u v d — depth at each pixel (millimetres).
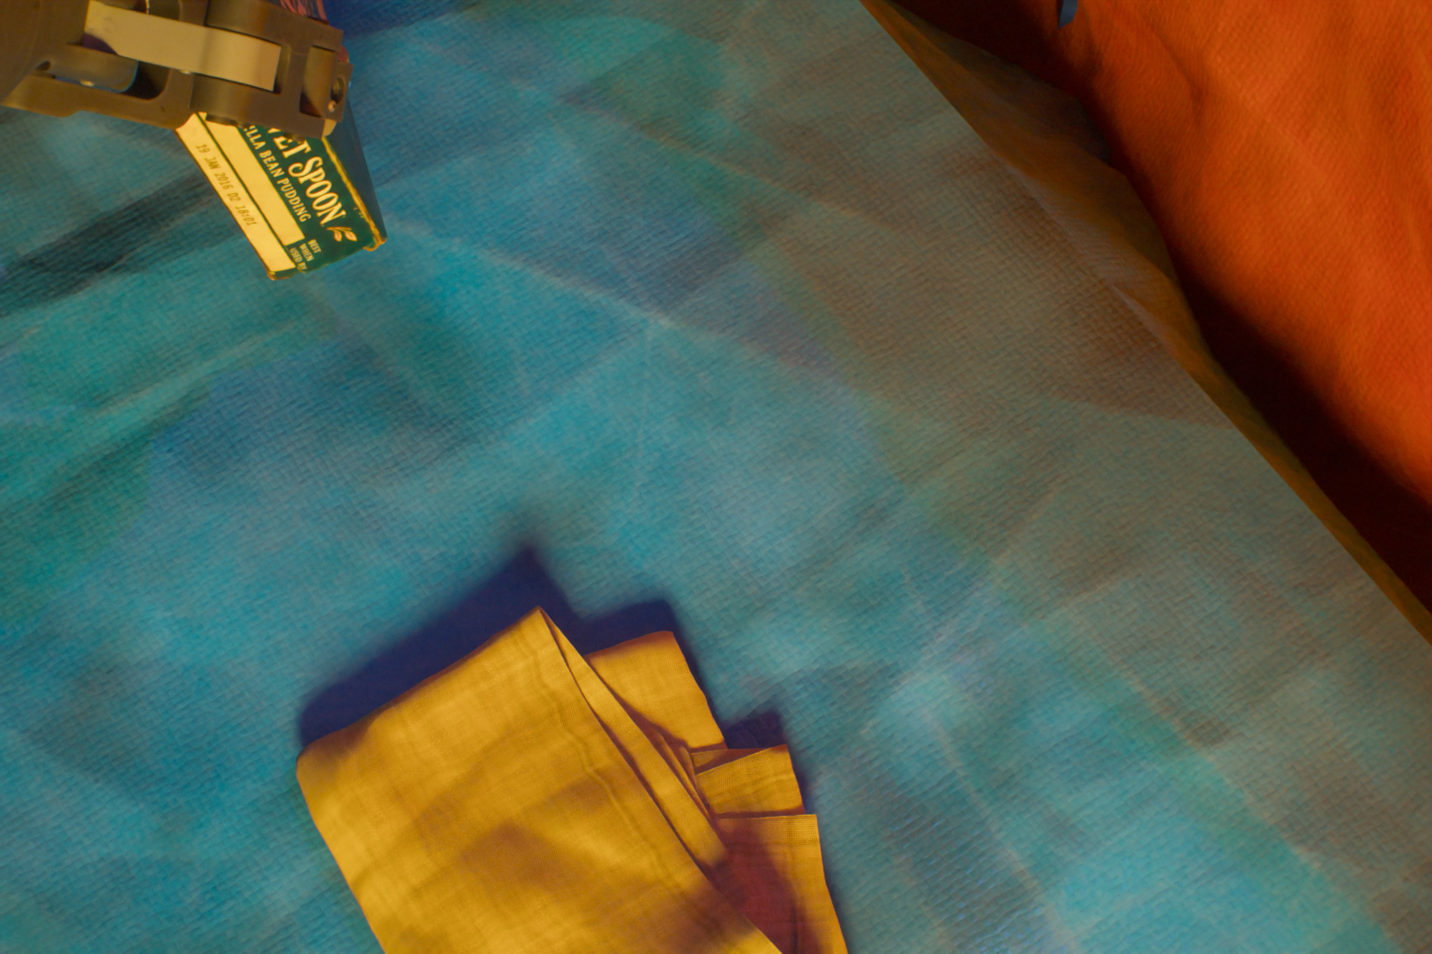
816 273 655
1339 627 601
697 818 572
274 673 609
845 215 663
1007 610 607
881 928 572
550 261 661
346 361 649
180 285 663
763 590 613
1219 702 593
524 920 555
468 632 611
